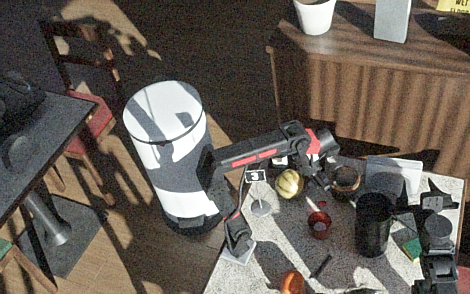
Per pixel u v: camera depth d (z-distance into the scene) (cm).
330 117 192.0
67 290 241.5
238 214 139.0
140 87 333.5
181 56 348.8
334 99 184.1
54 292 240.1
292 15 186.1
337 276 147.1
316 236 156.8
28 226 268.8
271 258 154.1
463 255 223.6
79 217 267.7
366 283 144.3
